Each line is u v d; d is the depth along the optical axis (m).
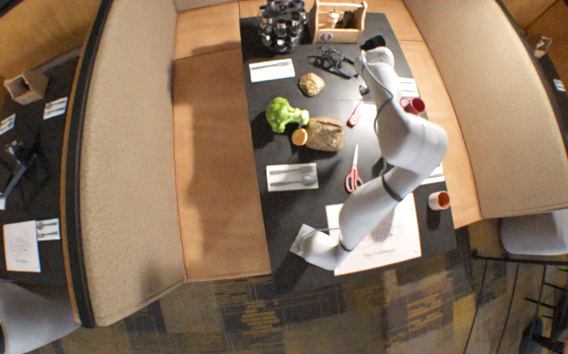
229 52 1.503
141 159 0.936
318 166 1.052
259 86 1.121
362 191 0.501
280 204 1.014
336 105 1.115
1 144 1.013
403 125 0.353
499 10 0.844
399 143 0.354
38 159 1.007
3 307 0.690
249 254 1.258
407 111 1.075
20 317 0.768
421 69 1.544
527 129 0.879
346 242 0.569
